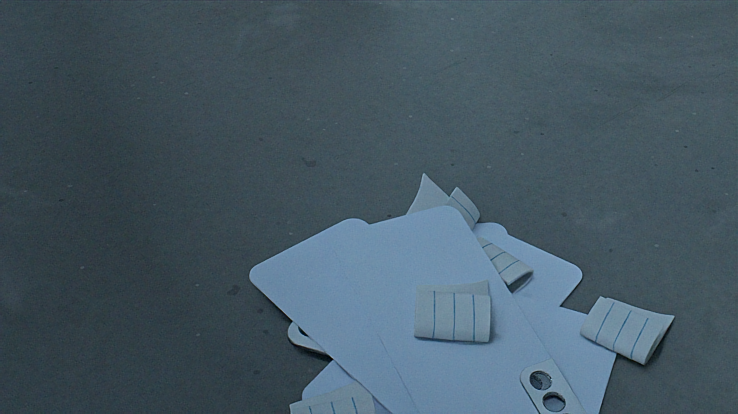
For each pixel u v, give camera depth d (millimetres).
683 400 584
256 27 825
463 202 665
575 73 818
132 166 688
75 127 712
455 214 648
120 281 611
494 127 756
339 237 619
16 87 739
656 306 637
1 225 636
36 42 782
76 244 630
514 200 698
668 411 578
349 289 610
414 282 606
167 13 828
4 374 554
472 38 842
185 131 720
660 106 795
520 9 883
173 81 762
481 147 737
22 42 780
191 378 564
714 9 913
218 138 718
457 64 812
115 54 780
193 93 753
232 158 703
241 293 613
